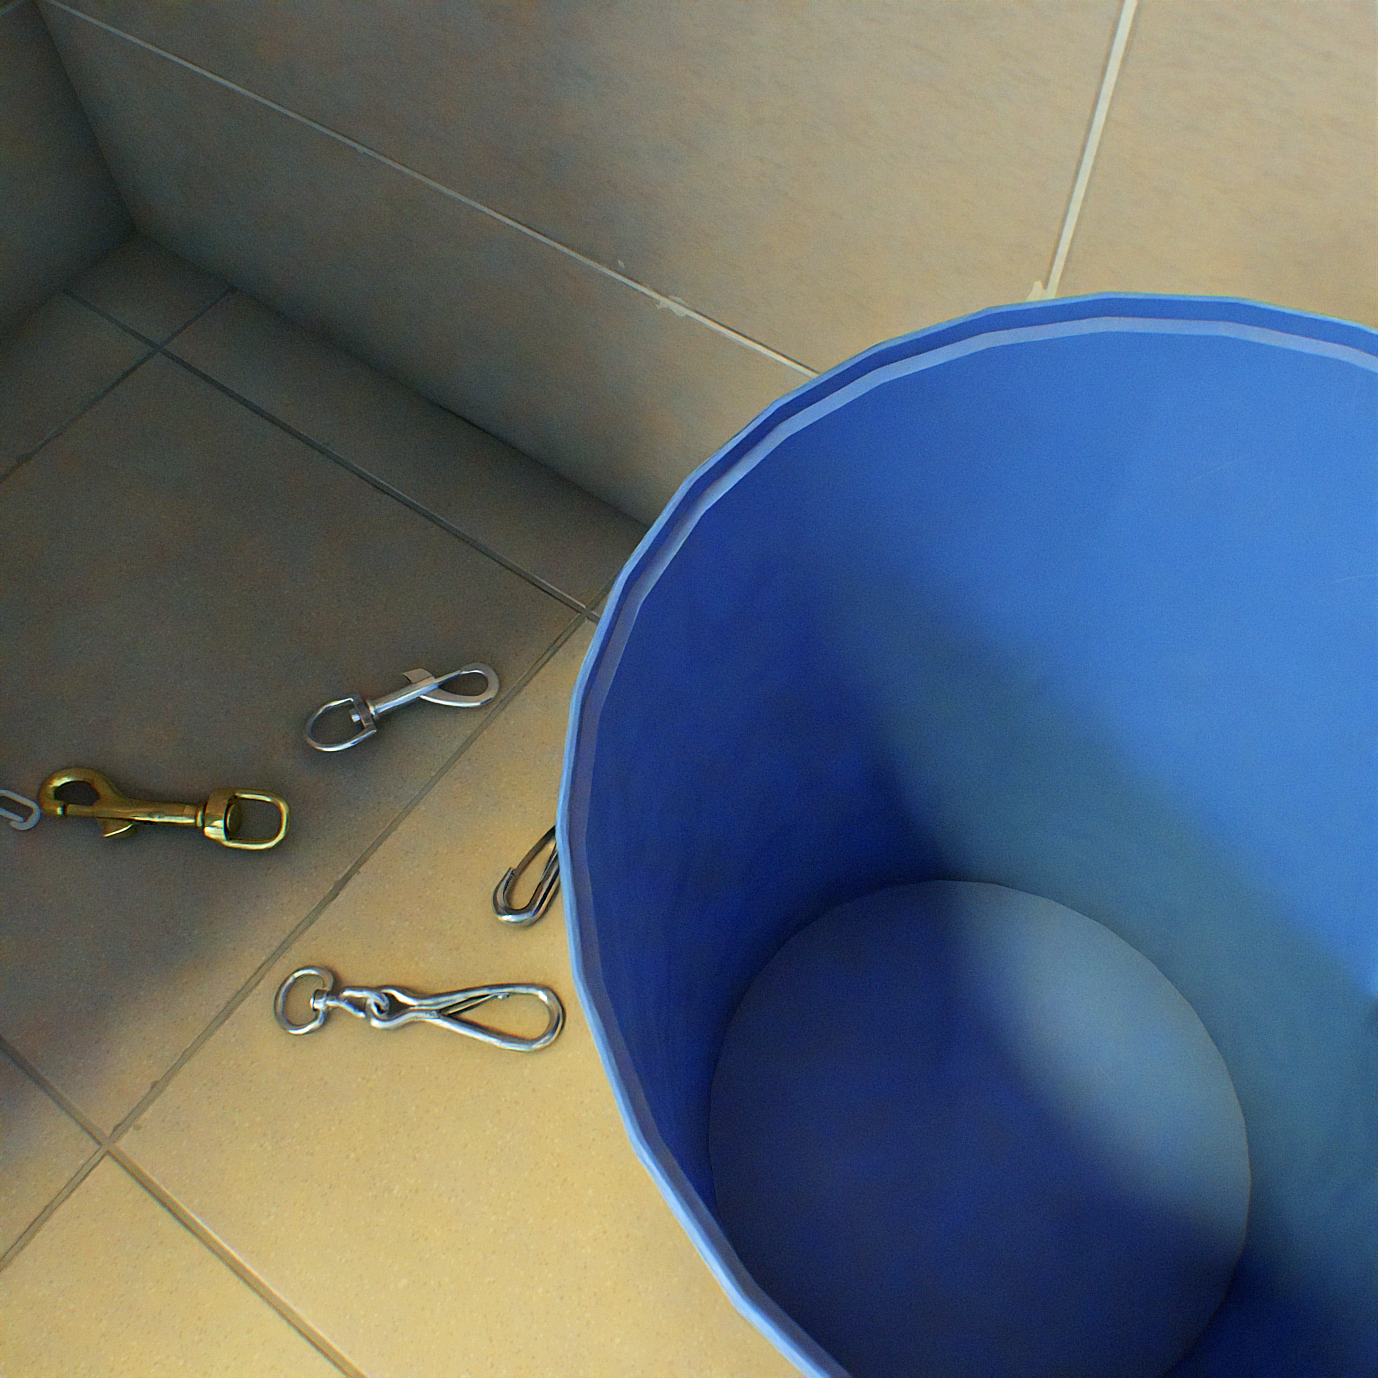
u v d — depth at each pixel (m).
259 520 0.664
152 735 0.602
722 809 0.393
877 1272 0.471
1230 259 0.346
